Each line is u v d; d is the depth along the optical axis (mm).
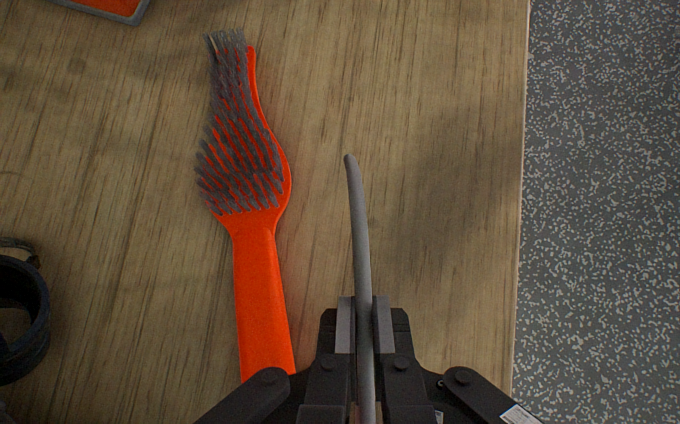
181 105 277
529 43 1283
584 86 1252
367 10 289
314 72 280
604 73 1260
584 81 1255
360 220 173
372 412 170
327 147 270
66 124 275
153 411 239
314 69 281
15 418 239
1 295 221
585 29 1291
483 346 244
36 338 202
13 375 220
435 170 266
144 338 247
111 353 246
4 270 209
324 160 268
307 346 245
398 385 127
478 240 256
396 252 256
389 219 260
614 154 1208
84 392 241
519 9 288
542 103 1243
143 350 246
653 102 1239
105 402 240
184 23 289
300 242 257
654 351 1098
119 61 284
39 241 259
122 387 242
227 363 244
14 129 275
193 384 242
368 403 171
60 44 287
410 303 249
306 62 282
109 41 287
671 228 1163
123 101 278
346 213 261
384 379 130
